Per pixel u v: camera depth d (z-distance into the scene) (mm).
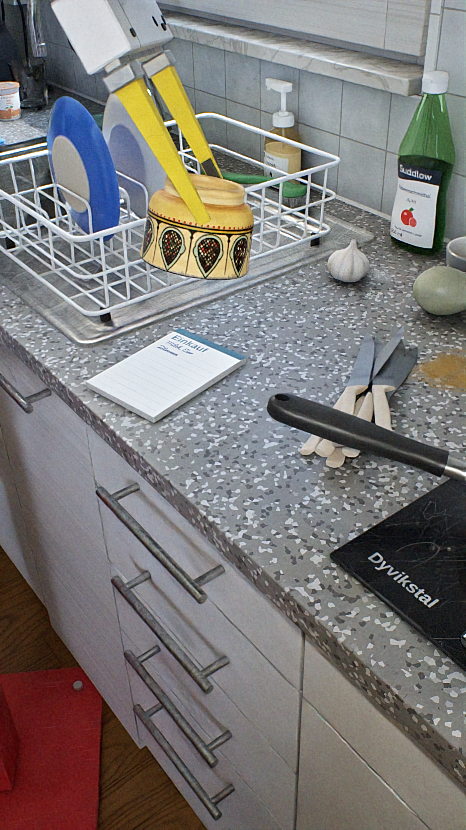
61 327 957
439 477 721
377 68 1116
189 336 923
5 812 1382
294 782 842
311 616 599
